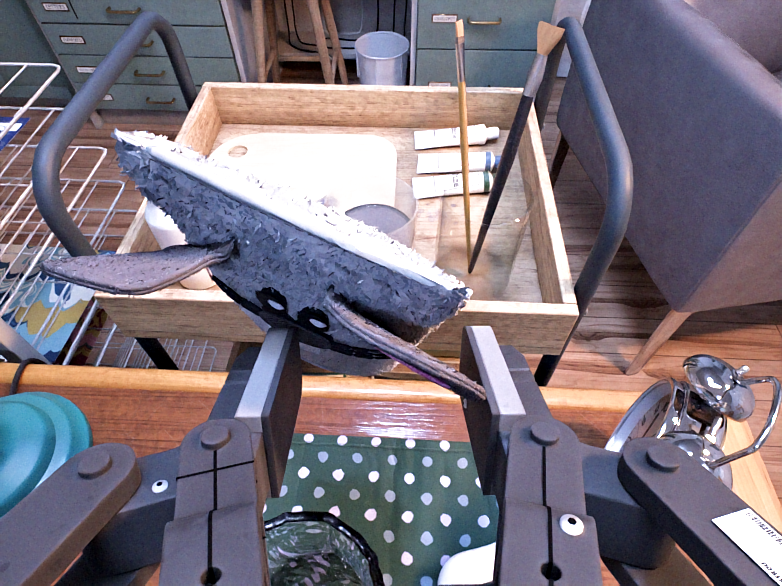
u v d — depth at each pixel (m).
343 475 0.414
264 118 0.677
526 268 0.522
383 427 0.440
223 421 0.094
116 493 0.081
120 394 0.463
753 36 1.154
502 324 0.436
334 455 0.424
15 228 1.642
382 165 0.622
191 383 0.469
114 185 1.768
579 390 0.460
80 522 0.074
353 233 0.098
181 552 0.064
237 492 0.079
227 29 1.670
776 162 0.761
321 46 1.616
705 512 0.076
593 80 0.430
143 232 0.495
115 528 0.083
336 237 0.094
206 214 0.101
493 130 0.638
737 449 0.423
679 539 0.076
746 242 0.864
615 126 0.389
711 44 0.873
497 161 0.603
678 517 0.075
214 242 0.112
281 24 2.190
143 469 0.090
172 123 1.982
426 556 0.376
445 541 0.383
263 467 0.099
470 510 0.396
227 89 0.646
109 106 1.871
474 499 0.401
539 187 0.522
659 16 0.976
